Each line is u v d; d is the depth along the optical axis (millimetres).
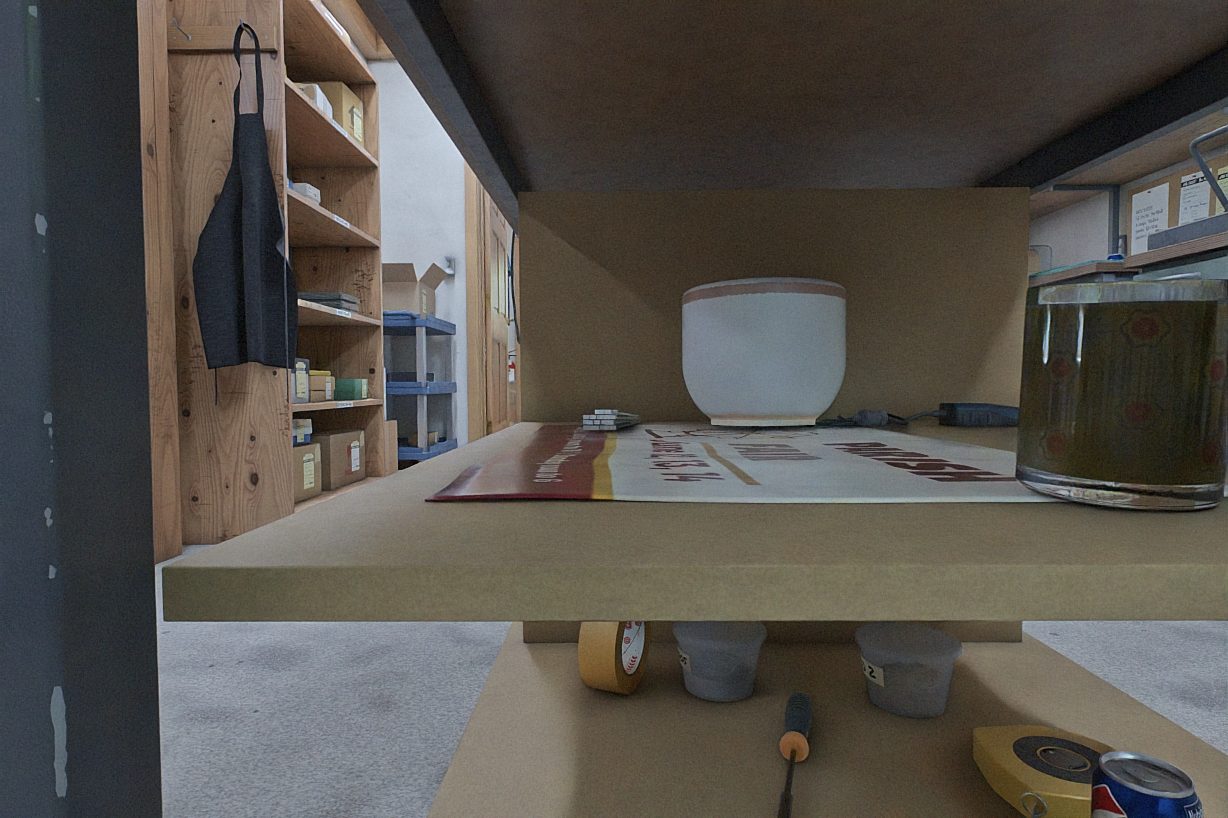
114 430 196
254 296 2064
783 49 682
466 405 4145
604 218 1002
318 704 1109
